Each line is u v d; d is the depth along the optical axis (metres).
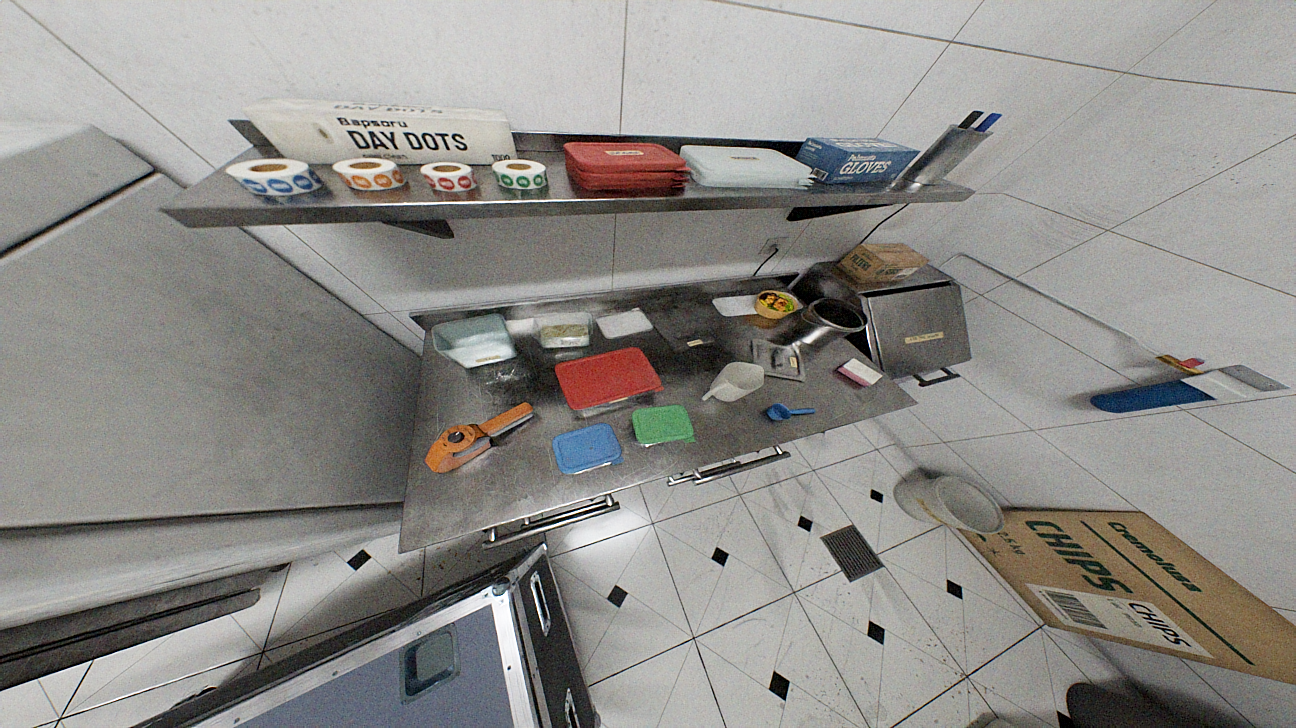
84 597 0.391
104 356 0.319
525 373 0.795
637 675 0.964
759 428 0.748
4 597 0.244
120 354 0.331
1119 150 0.825
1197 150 0.731
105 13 0.309
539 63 0.430
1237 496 0.797
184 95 0.372
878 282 1.054
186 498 0.351
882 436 1.666
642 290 0.964
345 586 1.042
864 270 1.007
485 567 1.114
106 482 0.297
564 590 1.090
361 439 0.648
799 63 0.515
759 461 0.778
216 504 0.377
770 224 0.879
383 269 0.677
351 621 0.986
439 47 0.390
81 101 0.356
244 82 0.375
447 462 0.560
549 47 0.417
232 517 0.399
